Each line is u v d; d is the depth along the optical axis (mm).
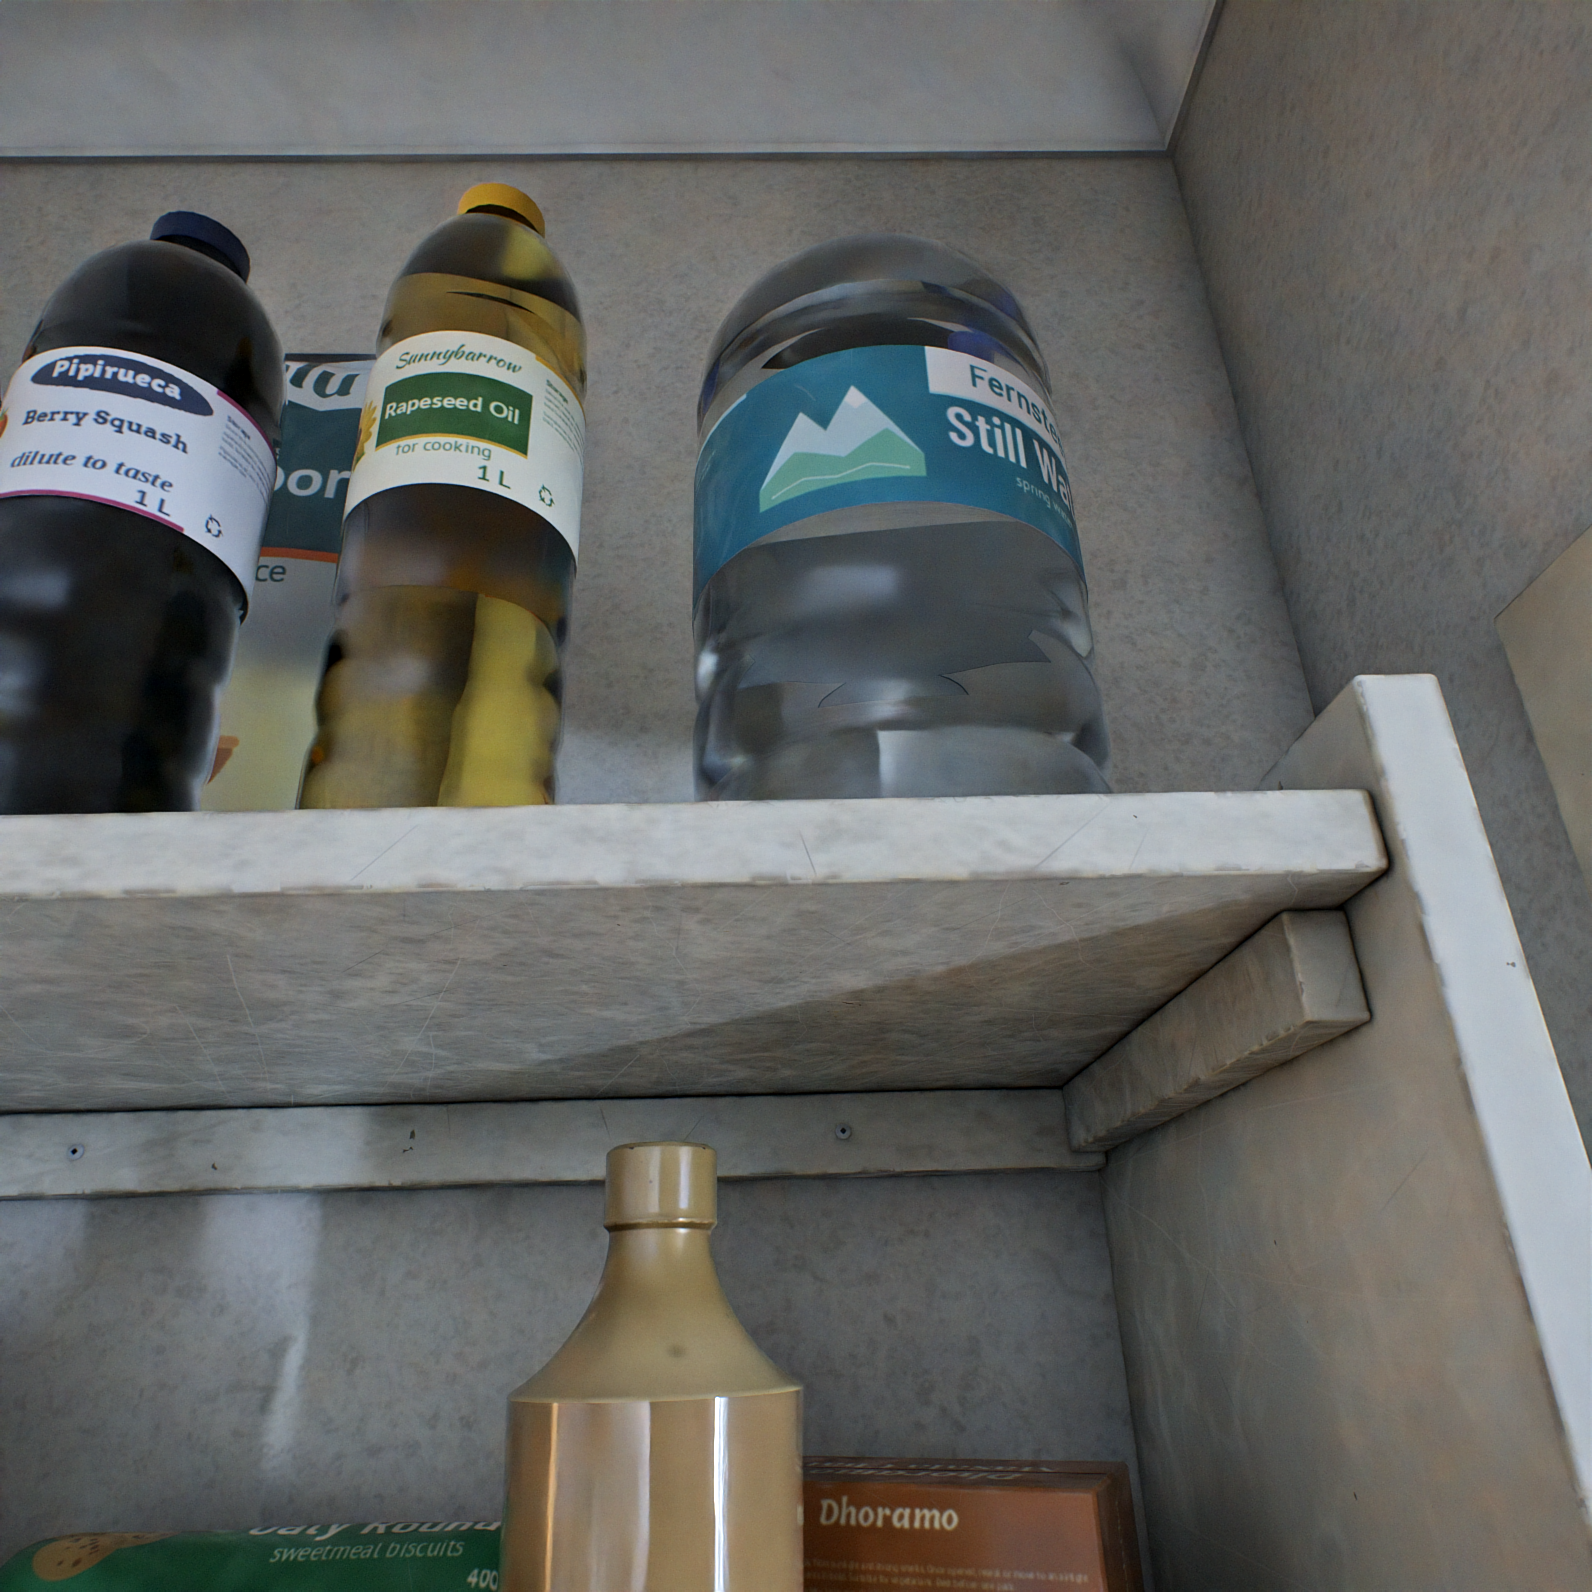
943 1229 503
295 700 479
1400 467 530
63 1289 487
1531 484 440
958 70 811
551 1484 261
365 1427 467
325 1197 505
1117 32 805
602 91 806
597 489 677
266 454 391
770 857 262
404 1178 488
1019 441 414
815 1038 408
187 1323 482
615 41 799
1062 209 788
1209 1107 379
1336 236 584
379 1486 458
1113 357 729
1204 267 757
